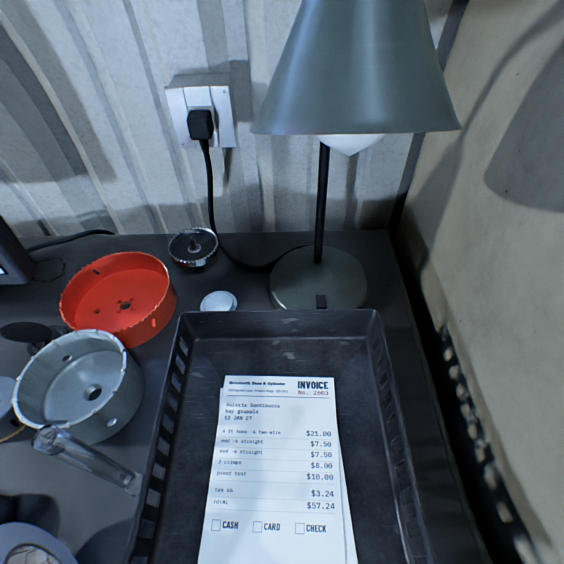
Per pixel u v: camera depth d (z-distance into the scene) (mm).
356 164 589
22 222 684
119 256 549
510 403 341
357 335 482
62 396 430
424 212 549
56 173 605
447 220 471
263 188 640
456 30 460
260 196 661
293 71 205
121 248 617
